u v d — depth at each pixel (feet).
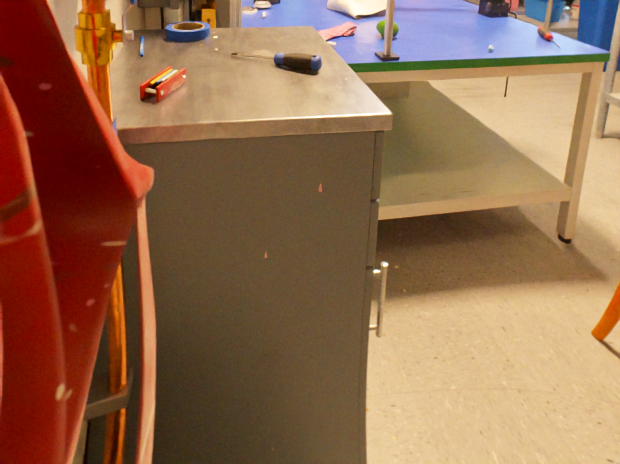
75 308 1.249
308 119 2.410
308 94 2.705
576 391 4.227
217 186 2.434
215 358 2.680
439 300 4.866
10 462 0.865
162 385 2.663
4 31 0.921
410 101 8.035
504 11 6.815
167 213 2.427
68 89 1.005
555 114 9.377
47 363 0.865
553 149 7.994
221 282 2.570
